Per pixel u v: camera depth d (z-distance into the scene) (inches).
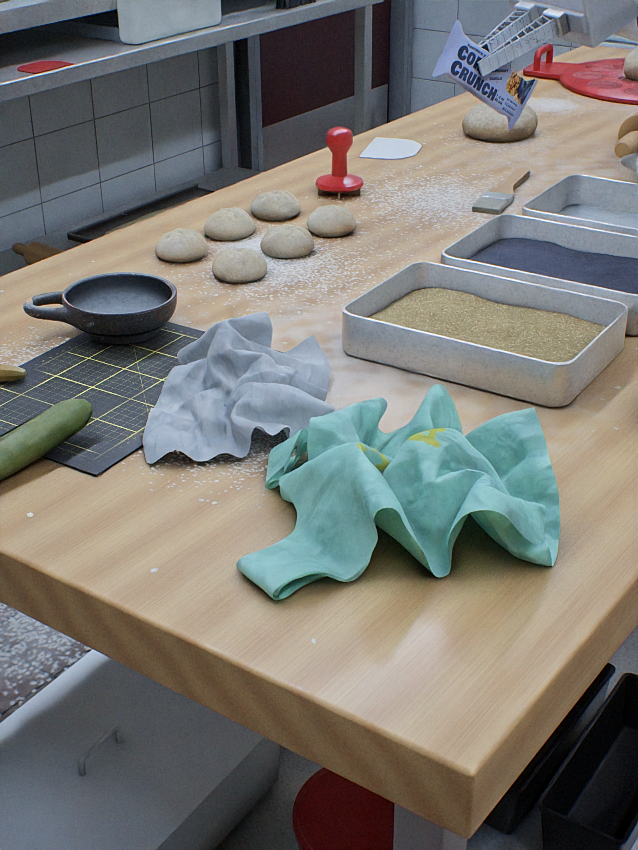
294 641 34.55
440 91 199.38
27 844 56.43
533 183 71.97
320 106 184.38
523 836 62.82
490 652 34.04
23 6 107.13
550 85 93.79
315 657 33.92
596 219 65.02
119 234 64.82
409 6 192.26
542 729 33.54
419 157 76.96
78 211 150.35
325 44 181.13
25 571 38.40
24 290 58.00
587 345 49.25
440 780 30.72
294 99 178.63
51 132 143.41
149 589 36.80
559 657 33.82
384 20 192.05
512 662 33.65
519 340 50.11
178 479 42.47
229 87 162.81
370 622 35.28
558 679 33.48
